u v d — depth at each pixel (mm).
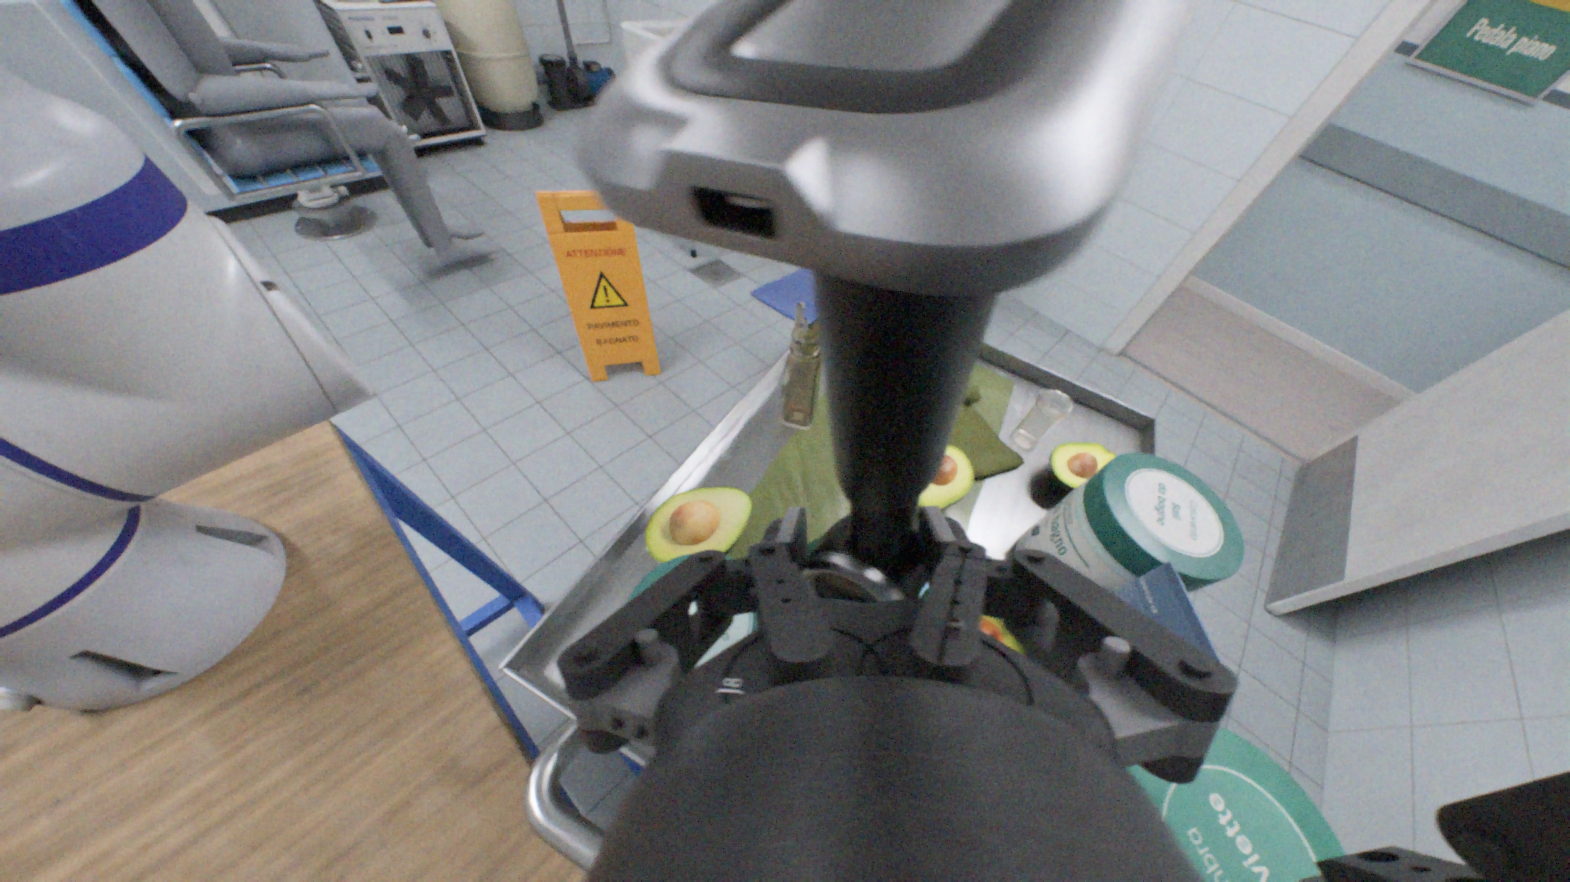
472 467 1327
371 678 379
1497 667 994
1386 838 953
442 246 1657
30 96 199
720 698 78
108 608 302
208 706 348
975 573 104
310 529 443
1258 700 1261
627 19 2938
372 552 440
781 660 75
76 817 298
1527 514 933
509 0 2339
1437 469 1240
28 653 281
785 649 77
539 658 304
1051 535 350
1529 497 955
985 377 551
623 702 86
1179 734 74
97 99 1409
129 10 846
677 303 1915
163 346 250
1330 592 1277
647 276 1999
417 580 432
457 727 369
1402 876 73
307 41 1666
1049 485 465
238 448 314
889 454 82
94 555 291
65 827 294
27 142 191
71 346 224
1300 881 91
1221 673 74
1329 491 1597
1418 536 1136
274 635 385
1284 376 2362
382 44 1990
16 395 224
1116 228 1876
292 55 1256
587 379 1593
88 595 291
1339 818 1059
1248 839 145
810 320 1965
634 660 96
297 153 1215
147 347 244
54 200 197
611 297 1413
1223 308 2726
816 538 388
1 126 186
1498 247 1905
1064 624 102
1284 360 2468
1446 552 1041
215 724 342
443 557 1163
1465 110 1767
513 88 2546
